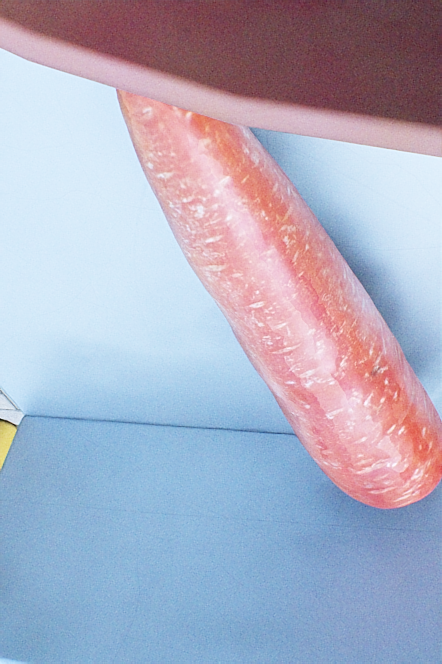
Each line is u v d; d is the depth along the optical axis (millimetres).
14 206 193
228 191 133
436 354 211
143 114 125
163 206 140
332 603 230
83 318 233
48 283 220
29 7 67
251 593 238
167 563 251
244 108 67
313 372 164
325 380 166
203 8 73
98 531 265
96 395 277
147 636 237
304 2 77
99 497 273
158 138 127
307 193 168
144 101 123
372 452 186
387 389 177
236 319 157
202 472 270
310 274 150
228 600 238
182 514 261
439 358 212
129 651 236
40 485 283
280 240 143
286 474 262
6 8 66
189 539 255
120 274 209
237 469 267
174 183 133
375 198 165
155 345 238
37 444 295
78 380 270
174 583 246
